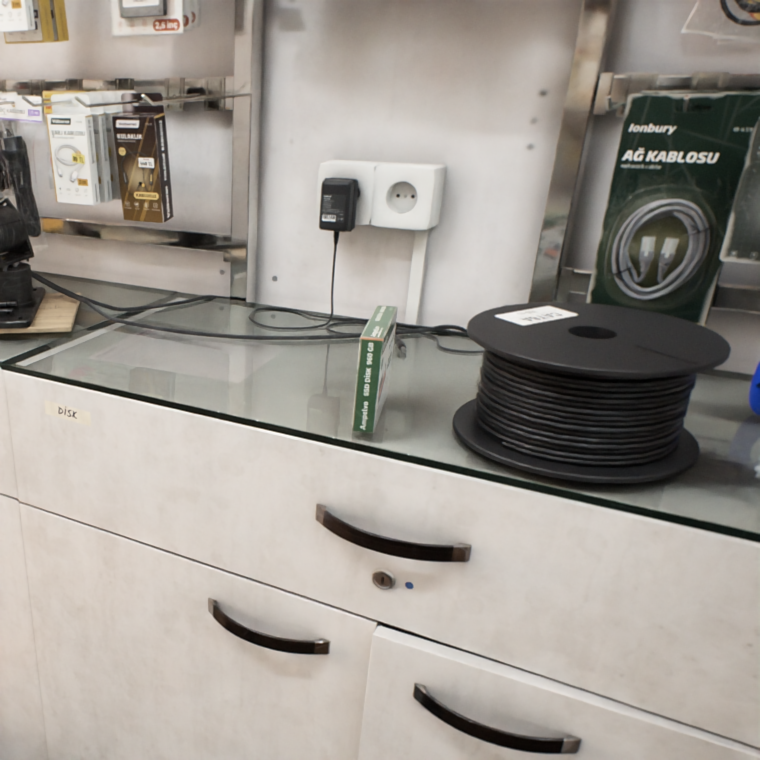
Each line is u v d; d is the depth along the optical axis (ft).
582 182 3.280
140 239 4.463
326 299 4.080
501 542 2.533
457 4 3.279
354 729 3.168
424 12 3.354
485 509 2.520
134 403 3.139
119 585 3.599
